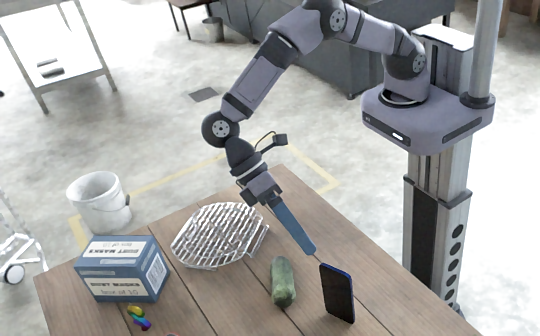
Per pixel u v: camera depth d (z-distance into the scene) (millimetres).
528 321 2011
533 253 2300
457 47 1160
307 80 3877
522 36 4293
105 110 3693
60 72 3759
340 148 3093
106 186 2655
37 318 2182
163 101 3749
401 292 1093
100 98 3856
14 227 2685
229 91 849
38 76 3726
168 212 2703
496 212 2538
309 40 888
